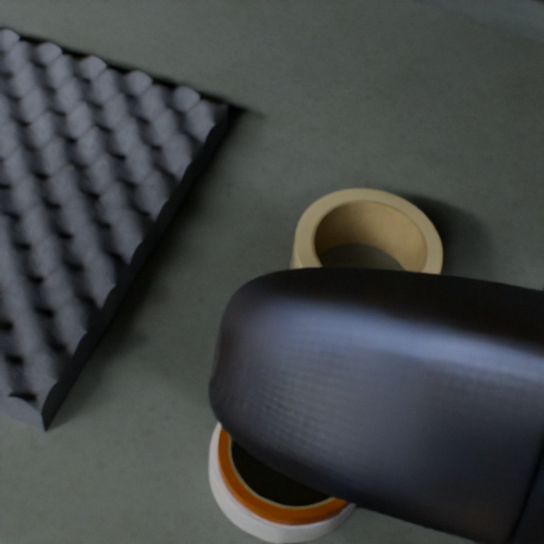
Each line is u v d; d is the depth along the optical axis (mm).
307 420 94
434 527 95
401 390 91
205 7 927
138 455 660
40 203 729
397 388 91
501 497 91
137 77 823
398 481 93
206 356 709
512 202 818
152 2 926
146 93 807
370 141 843
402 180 821
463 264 776
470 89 893
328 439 94
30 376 657
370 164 828
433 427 91
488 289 99
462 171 833
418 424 91
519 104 888
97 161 760
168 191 755
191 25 910
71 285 697
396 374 91
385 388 91
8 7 908
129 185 753
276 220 785
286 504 649
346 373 92
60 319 681
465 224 800
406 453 92
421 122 862
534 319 93
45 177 766
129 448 663
